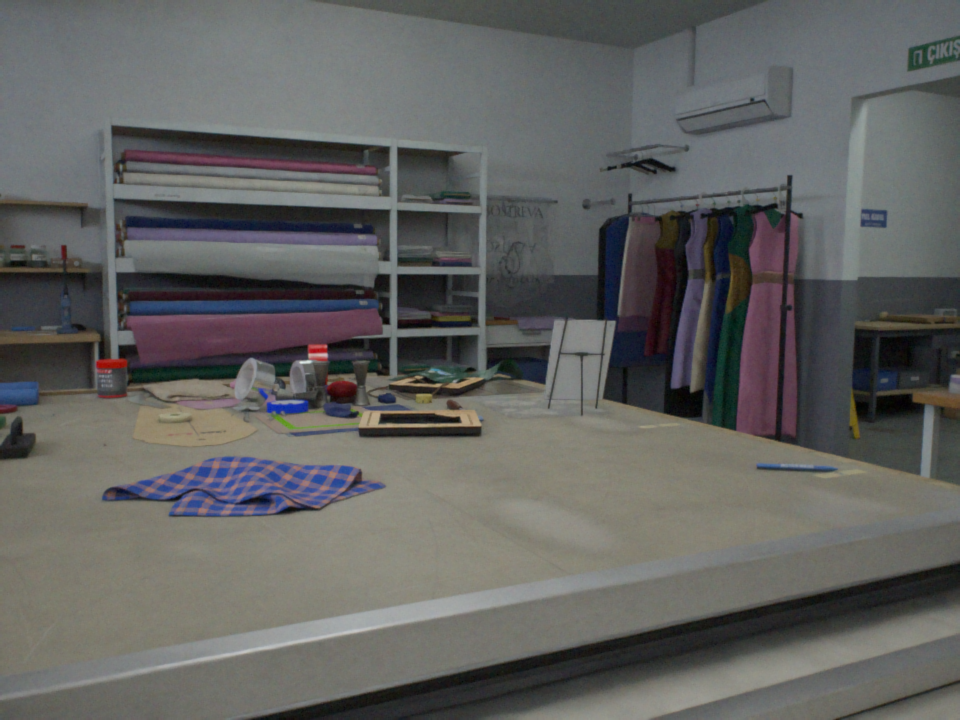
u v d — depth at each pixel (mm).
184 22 5083
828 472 1527
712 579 674
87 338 4505
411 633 562
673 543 1123
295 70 5395
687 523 1212
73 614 877
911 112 7898
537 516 1239
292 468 1393
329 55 5481
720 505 1307
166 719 497
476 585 968
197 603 909
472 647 583
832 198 4925
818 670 770
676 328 5422
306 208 5506
